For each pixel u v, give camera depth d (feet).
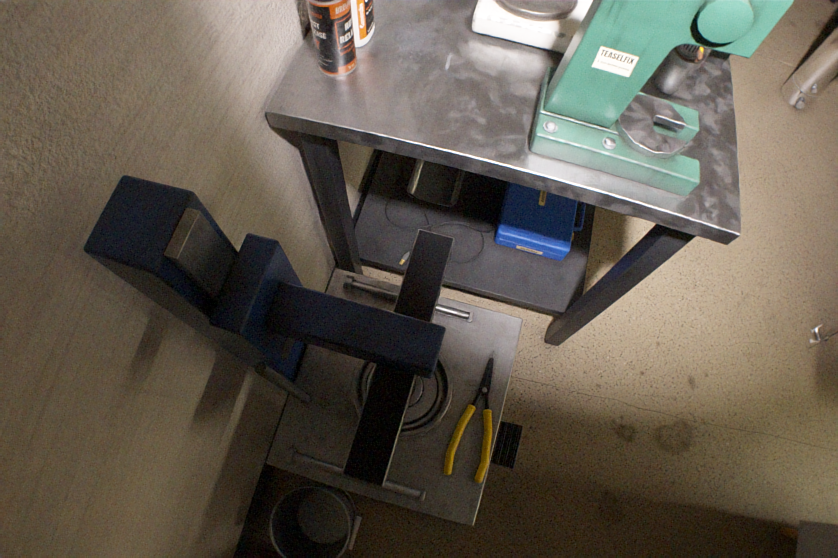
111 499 1.930
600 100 2.054
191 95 1.817
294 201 3.334
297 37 2.586
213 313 1.276
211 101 1.972
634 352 4.966
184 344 2.327
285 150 2.924
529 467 4.560
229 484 3.463
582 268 4.669
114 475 1.926
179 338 2.263
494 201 4.927
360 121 2.387
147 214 1.088
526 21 2.447
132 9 1.343
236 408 3.257
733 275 5.290
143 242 1.061
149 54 1.497
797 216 5.601
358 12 2.349
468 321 2.548
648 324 5.077
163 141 1.735
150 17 1.435
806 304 5.158
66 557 1.657
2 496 1.287
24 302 1.260
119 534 2.041
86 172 1.386
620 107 2.051
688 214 2.215
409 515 4.404
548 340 4.868
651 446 4.612
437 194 4.944
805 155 5.971
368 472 1.379
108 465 1.867
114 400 1.832
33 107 1.112
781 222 5.562
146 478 2.215
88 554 1.807
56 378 1.464
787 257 5.383
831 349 4.951
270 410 4.066
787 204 5.664
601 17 1.664
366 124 2.380
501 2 2.482
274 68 2.443
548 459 4.586
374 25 2.644
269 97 2.496
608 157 2.172
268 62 2.357
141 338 1.938
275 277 1.406
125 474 2.015
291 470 2.292
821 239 5.484
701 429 4.661
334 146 2.918
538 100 2.448
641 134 2.145
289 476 4.523
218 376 2.833
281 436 2.350
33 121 1.127
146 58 1.490
